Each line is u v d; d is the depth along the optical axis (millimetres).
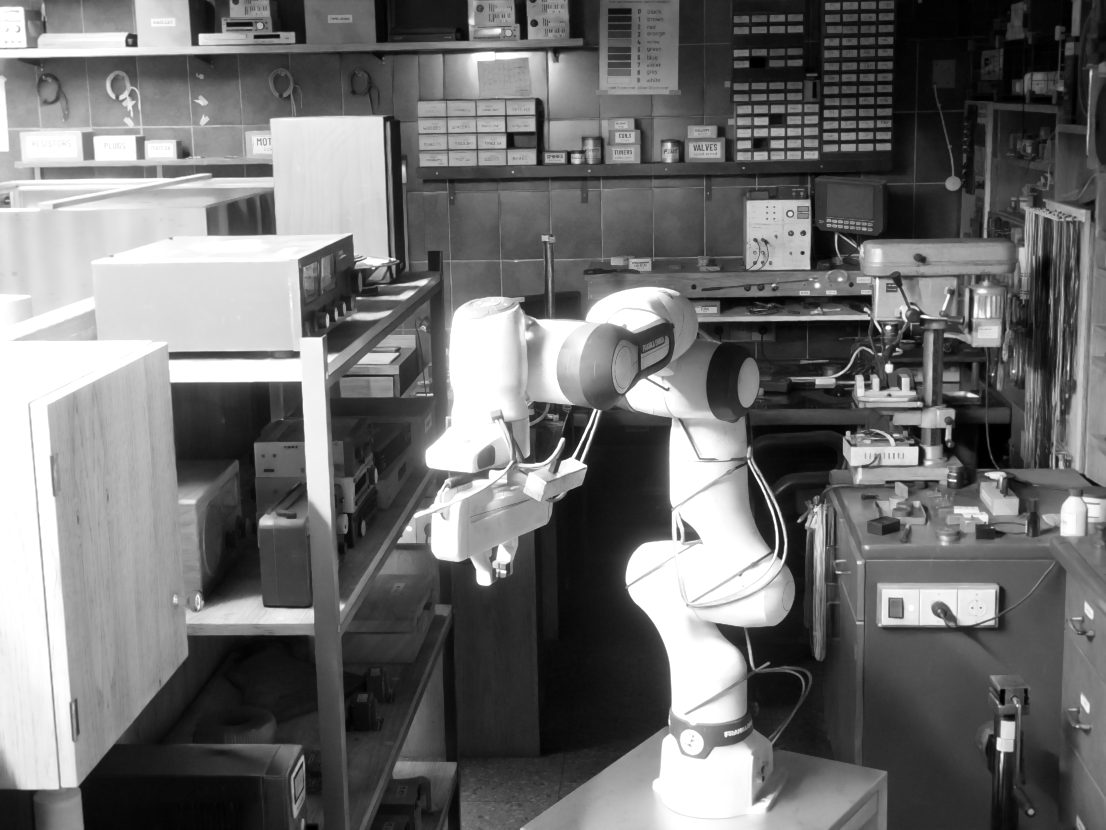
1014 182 5772
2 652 1756
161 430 2080
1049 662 3904
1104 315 4499
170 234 4082
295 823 2140
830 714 4580
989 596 3845
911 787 3986
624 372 1890
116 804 2115
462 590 4642
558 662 5504
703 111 6397
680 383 2239
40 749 1775
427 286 3159
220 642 3165
